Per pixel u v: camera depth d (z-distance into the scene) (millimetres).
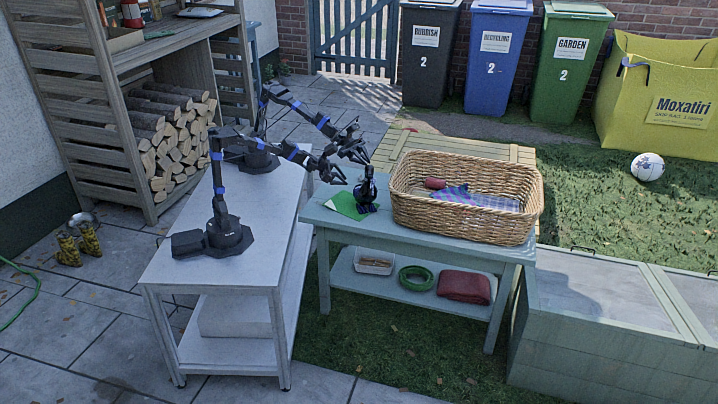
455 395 1875
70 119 2711
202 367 1810
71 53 2284
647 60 3363
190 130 3015
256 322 1864
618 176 3404
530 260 1646
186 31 2880
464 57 4680
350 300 2316
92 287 2373
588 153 3722
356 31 4906
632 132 3648
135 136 2708
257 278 1566
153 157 2724
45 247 2637
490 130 4073
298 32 5053
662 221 2930
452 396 1871
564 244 2719
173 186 2965
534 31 4362
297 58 5224
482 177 1977
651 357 1619
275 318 1638
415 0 3978
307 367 1979
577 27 3692
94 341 2085
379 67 5045
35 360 1995
